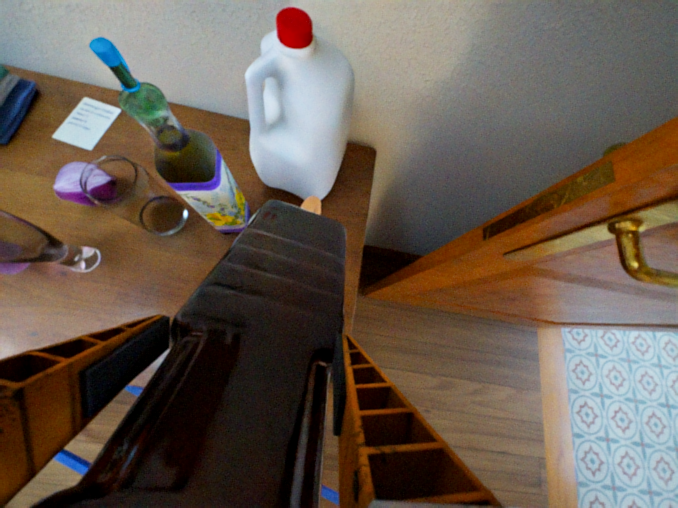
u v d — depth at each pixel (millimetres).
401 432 57
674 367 1349
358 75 406
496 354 1241
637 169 196
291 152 359
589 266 379
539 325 1194
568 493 1113
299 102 287
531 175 567
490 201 693
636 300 527
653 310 585
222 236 445
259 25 358
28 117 458
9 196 417
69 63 474
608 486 1142
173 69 451
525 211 301
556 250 331
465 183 634
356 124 505
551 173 551
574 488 1122
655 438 1230
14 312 373
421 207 787
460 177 614
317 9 329
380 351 1174
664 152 182
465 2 298
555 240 304
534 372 1242
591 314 750
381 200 785
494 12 303
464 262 456
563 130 443
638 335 1373
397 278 745
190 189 288
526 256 369
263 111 318
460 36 332
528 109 416
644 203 218
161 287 409
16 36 437
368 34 347
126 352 72
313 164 352
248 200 469
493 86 388
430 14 315
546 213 272
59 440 58
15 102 445
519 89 386
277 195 480
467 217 802
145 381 371
